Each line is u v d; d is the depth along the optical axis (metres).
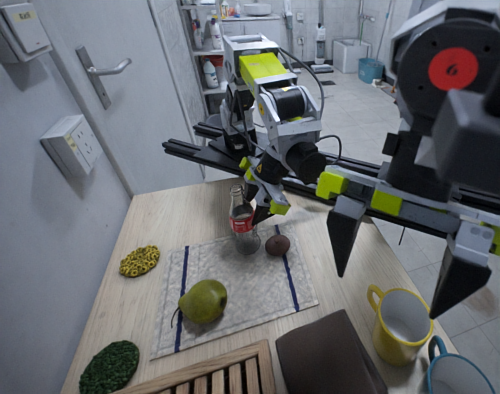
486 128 0.078
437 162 0.094
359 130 2.480
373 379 0.381
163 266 0.530
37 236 0.392
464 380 0.348
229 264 0.531
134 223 0.620
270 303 0.469
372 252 0.564
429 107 0.142
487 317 1.119
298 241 0.580
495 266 1.319
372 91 3.342
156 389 0.325
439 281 0.214
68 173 0.468
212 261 0.536
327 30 3.971
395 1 3.145
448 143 0.088
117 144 0.693
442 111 0.112
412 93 0.146
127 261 0.525
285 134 0.395
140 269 0.508
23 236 0.369
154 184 0.906
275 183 0.484
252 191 0.532
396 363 0.389
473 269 0.189
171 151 0.847
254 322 0.442
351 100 3.086
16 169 0.377
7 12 0.361
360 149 2.204
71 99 0.531
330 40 4.069
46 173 0.431
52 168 0.446
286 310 0.459
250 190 0.529
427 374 0.320
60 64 0.503
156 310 0.460
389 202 0.209
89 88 0.607
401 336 0.427
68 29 0.566
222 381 0.337
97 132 0.590
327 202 0.681
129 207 0.663
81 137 0.480
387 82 3.601
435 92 0.141
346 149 2.201
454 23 0.139
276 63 0.474
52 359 0.380
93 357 0.391
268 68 0.460
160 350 0.407
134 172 0.766
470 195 0.660
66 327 0.415
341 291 0.493
